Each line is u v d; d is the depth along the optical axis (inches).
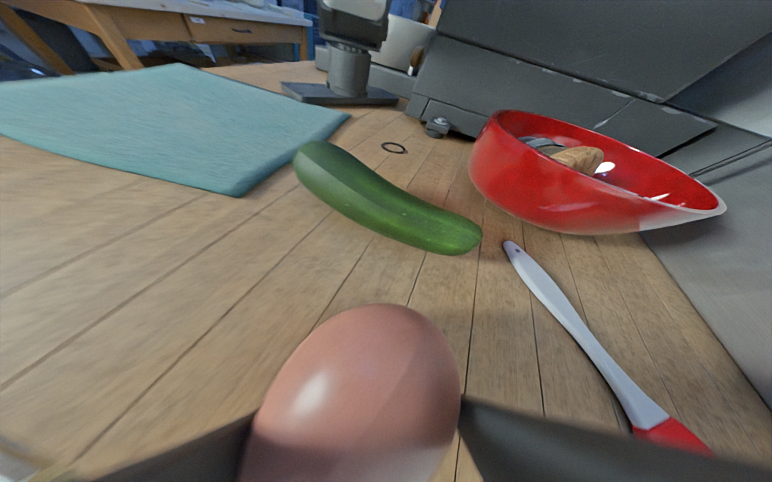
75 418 2.65
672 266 7.74
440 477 2.99
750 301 5.85
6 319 3.12
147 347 3.25
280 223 5.44
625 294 6.46
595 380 4.43
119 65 41.70
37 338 3.06
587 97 9.05
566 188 5.04
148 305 3.62
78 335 3.19
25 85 6.78
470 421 2.17
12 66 25.85
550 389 4.11
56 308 3.33
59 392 2.76
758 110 8.46
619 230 5.73
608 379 4.34
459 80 10.00
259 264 4.56
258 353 3.50
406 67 14.73
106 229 4.36
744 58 10.05
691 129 8.86
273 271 4.52
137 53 82.78
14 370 2.81
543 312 5.33
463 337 4.44
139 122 6.76
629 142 9.94
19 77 24.44
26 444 2.45
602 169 8.97
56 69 40.64
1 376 2.75
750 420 4.57
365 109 12.70
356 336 2.28
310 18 65.57
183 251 4.39
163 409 2.86
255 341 3.60
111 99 7.29
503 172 6.04
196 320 3.62
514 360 4.34
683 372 5.02
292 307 4.11
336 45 10.30
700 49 7.09
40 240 3.95
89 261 3.89
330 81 11.64
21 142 5.36
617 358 4.89
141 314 3.52
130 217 4.66
